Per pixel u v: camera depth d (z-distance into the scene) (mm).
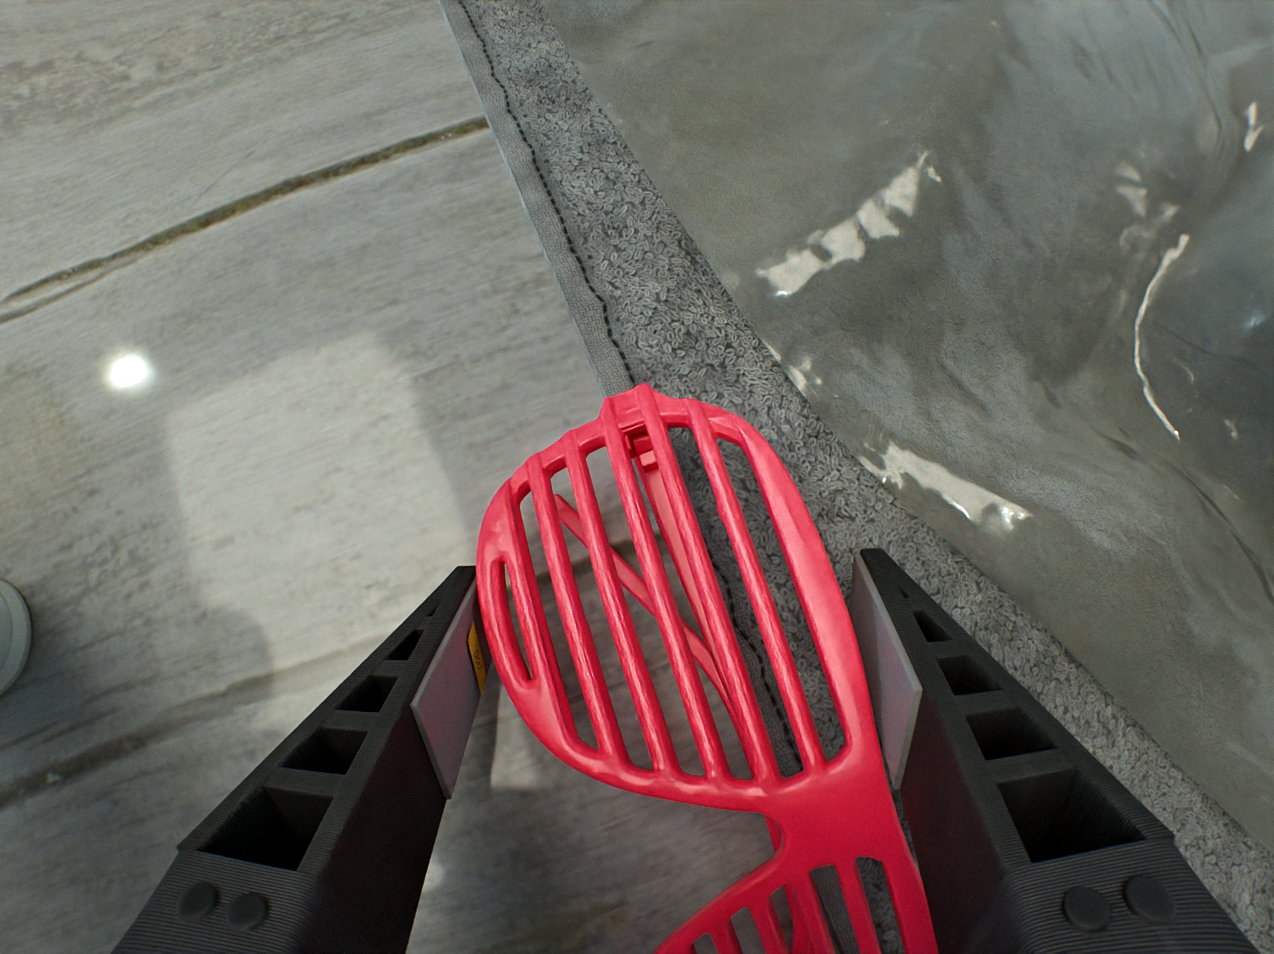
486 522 116
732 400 144
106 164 155
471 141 164
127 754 113
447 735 95
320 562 130
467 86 170
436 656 96
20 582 120
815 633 100
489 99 164
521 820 120
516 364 146
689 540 108
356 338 145
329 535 132
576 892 116
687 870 119
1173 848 50
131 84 165
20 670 114
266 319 144
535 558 134
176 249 148
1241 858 122
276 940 50
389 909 70
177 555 127
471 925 112
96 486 129
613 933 114
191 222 151
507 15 175
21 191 150
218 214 152
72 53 167
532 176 157
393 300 148
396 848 75
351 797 68
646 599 129
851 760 95
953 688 87
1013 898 50
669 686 130
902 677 86
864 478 141
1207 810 125
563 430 143
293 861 73
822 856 93
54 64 165
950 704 76
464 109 167
